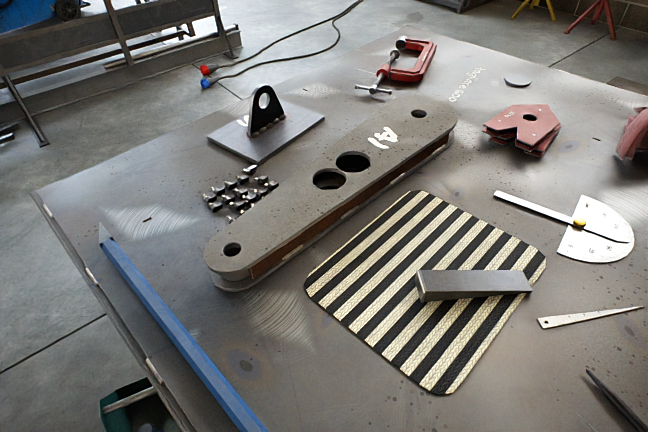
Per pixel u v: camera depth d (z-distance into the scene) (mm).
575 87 939
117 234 659
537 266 577
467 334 507
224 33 3371
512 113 812
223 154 806
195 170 772
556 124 778
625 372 468
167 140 849
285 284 576
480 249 604
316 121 861
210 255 559
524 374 471
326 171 691
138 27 3021
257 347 509
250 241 575
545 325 512
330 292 560
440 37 1176
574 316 520
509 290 540
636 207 656
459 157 769
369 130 763
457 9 3970
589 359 481
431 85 973
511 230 632
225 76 3144
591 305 532
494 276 555
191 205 702
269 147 799
